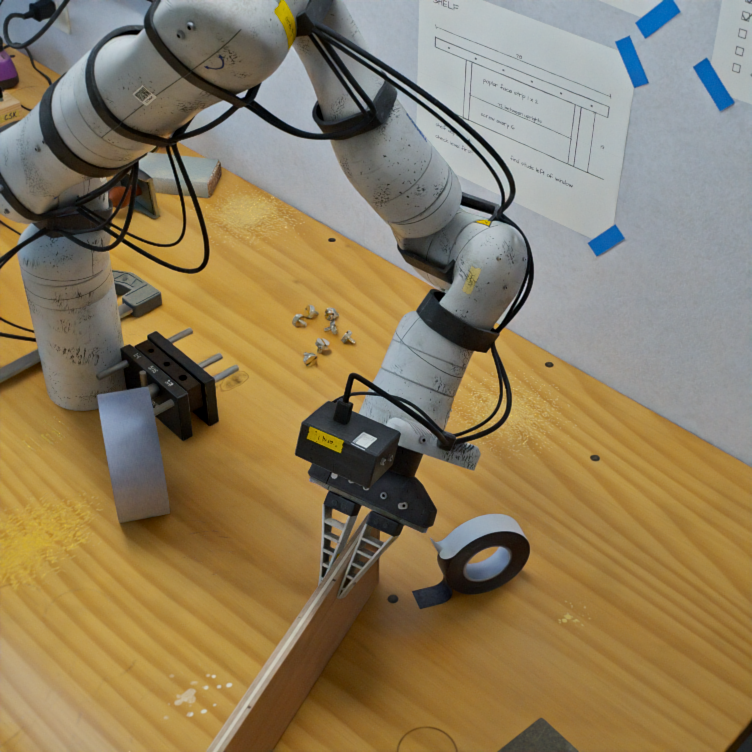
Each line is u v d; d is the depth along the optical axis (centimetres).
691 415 133.8
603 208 128.5
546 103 127.1
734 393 128.0
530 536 122.9
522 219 137.9
